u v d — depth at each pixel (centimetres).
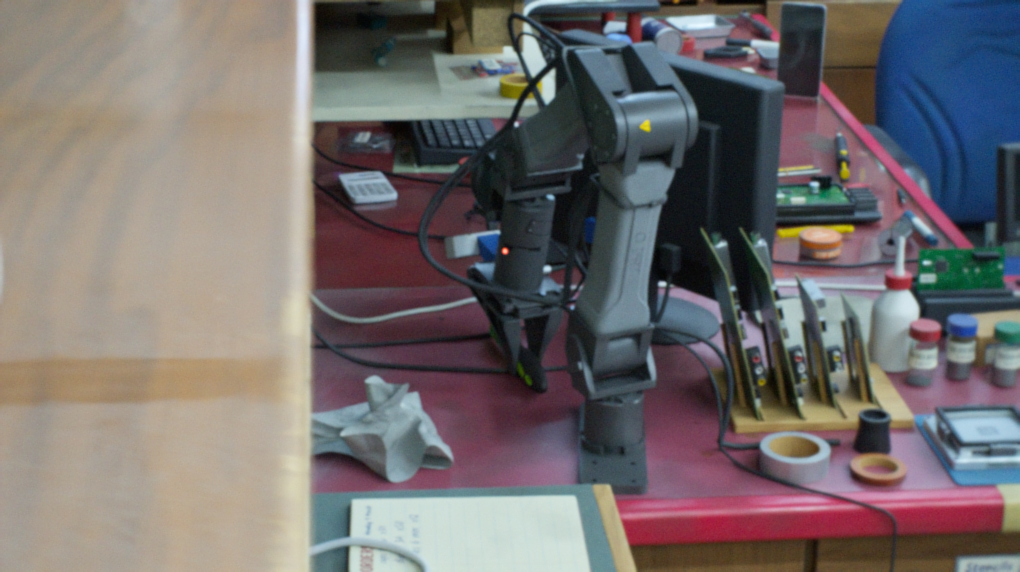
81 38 37.5
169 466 20.5
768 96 212.4
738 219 219.2
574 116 193.6
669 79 186.8
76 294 25.0
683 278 228.1
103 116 32.5
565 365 221.9
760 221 217.9
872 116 396.7
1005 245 410.2
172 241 26.9
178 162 30.2
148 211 28.1
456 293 244.1
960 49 345.1
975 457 198.8
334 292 244.0
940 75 345.0
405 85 248.7
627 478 194.7
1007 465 198.8
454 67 257.3
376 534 171.3
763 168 215.5
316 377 219.6
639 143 183.1
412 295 243.3
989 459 198.5
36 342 23.5
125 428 21.3
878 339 221.3
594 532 174.1
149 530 19.2
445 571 165.3
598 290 194.6
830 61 391.0
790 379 207.3
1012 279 250.4
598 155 185.7
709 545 195.9
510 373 221.1
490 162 215.6
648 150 184.5
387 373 220.8
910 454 202.6
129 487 20.0
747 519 191.5
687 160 220.7
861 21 388.4
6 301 24.8
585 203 192.7
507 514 175.0
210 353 23.3
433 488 194.5
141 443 21.0
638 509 190.8
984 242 365.4
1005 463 198.7
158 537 19.0
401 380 219.1
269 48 36.9
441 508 175.9
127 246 26.7
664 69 187.7
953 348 218.7
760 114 213.0
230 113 32.8
